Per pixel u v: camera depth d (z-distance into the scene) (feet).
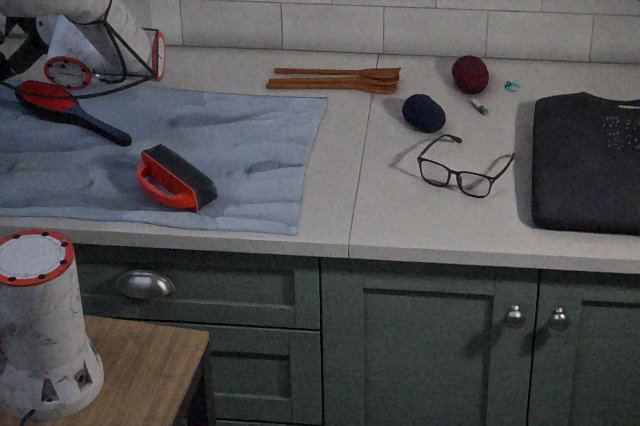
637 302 7.455
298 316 7.765
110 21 6.672
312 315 7.750
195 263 7.637
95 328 6.651
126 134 8.160
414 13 8.805
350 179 7.846
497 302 7.558
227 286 7.736
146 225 7.523
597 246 7.307
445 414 8.087
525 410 7.968
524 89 8.608
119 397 6.263
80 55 7.431
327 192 7.746
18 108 8.512
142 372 6.395
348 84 8.633
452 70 8.633
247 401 8.167
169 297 7.825
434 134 8.209
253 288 7.723
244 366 8.051
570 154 7.656
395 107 8.461
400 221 7.515
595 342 7.670
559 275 7.412
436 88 8.634
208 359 6.671
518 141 8.134
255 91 8.641
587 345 7.688
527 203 7.630
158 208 7.633
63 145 8.168
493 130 8.234
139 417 6.157
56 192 7.778
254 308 7.769
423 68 8.836
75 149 8.132
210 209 7.620
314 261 7.539
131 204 7.669
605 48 8.794
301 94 8.603
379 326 7.775
